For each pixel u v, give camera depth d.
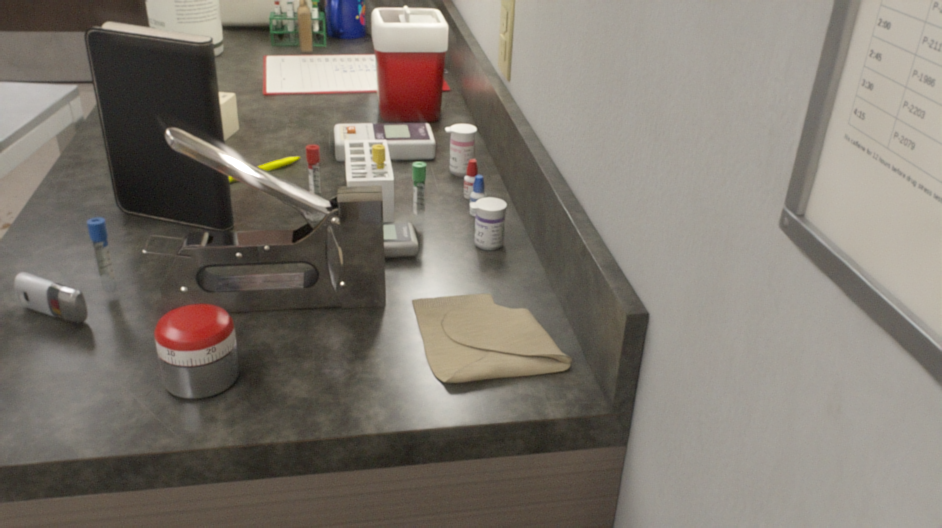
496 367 0.729
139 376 0.707
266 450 0.649
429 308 0.823
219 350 0.674
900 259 0.353
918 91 0.337
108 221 0.950
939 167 0.327
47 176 1.046
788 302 0.452
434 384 0.721
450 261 0.913
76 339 0.749
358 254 0.790
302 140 1.202
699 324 0.566
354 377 0.723
